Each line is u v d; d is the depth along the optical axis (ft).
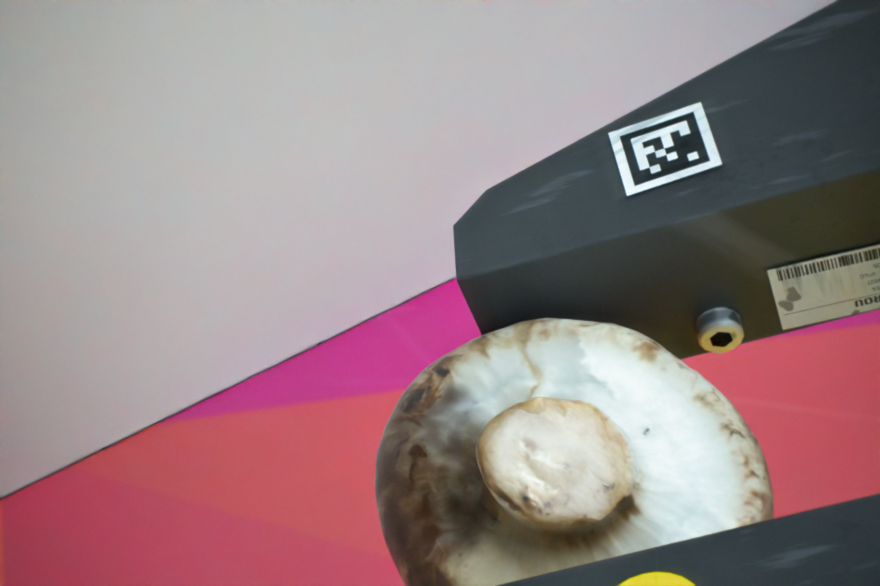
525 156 2.340
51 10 1.896
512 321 1.092
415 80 2.185
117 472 2.231
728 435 1.037
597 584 0.944
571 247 1.064
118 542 2.177
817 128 1.067
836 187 1.047
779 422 2.270
